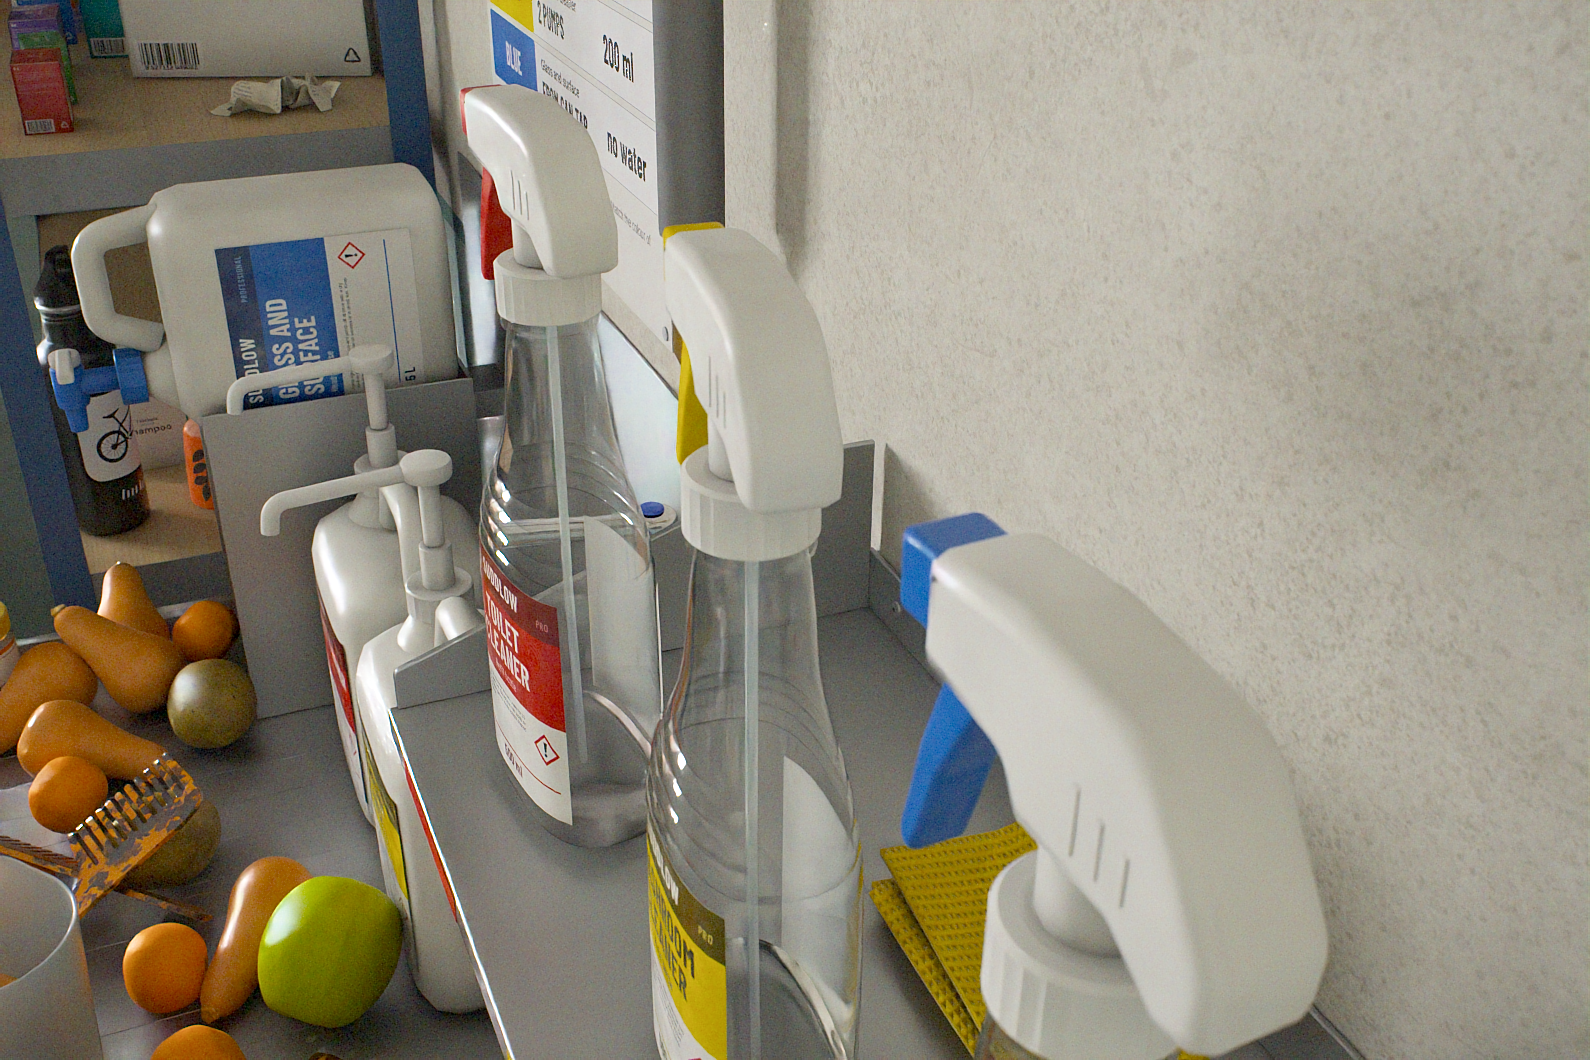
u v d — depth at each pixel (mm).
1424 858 422
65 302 1464
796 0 692
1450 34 363
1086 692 218
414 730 642
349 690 1185
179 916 1166
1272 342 441
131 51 1564
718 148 739
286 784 1304
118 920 1161
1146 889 212
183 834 1161
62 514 1467
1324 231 413
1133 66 476
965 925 525
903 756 632
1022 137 542
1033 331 558
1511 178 355
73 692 1352
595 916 549
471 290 1474
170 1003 1061
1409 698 416
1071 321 534
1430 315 385
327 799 1288
